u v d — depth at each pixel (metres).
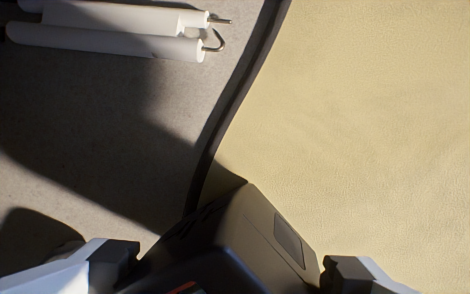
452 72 0.109
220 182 0.129
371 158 0.119
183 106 0.129
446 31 0.107
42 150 0.144
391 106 0.114
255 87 0.120
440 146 0.114
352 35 0.111
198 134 0.130
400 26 0.109
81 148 0.140
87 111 0.136
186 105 0.129
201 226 0.081
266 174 0.126
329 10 0.110
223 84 0.124
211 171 0.129
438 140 0.114
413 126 0.114
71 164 0.143
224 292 0.064
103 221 0.146
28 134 0.143
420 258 0.123
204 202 0.132
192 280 0.065
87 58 0.132
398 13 0.108
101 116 0.136
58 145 0.142
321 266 0.131
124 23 0.117
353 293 0.078
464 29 0.106
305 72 0.116
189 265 0.064
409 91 0.112
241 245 0.070
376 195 0.121
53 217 0.150
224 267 0.063
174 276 0.065
